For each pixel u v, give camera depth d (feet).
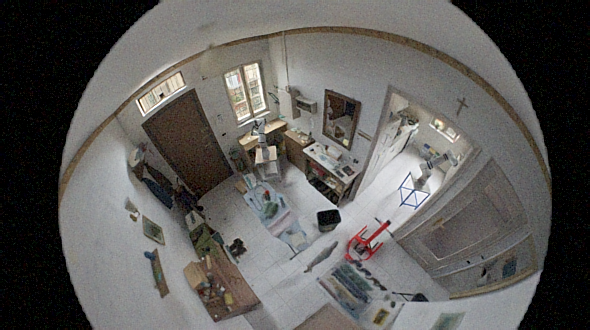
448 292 5.755
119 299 0.894
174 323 2.142
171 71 3.362
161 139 5.375
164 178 6.228
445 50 1.067
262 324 5.955
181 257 4.972
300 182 10.403
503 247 1.928
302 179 10.533
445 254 5.119
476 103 1.520
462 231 3.887
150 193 4.835
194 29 0.772
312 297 6.743
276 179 10.115
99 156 1.363
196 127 6.652
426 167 7.099
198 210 9.166
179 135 6.138
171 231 5.356
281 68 6.456
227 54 1.492
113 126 2.117
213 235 8.420
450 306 1.880
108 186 1.867
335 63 4.297
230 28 1.645
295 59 5.374
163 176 6.140
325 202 9.551
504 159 1.405
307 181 10.433
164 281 2.651
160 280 2.642
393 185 10.140
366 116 5.128
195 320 3.045
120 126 2.742
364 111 5.039
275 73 7.086
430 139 10.616
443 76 1.901
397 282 6.773
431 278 6.515
